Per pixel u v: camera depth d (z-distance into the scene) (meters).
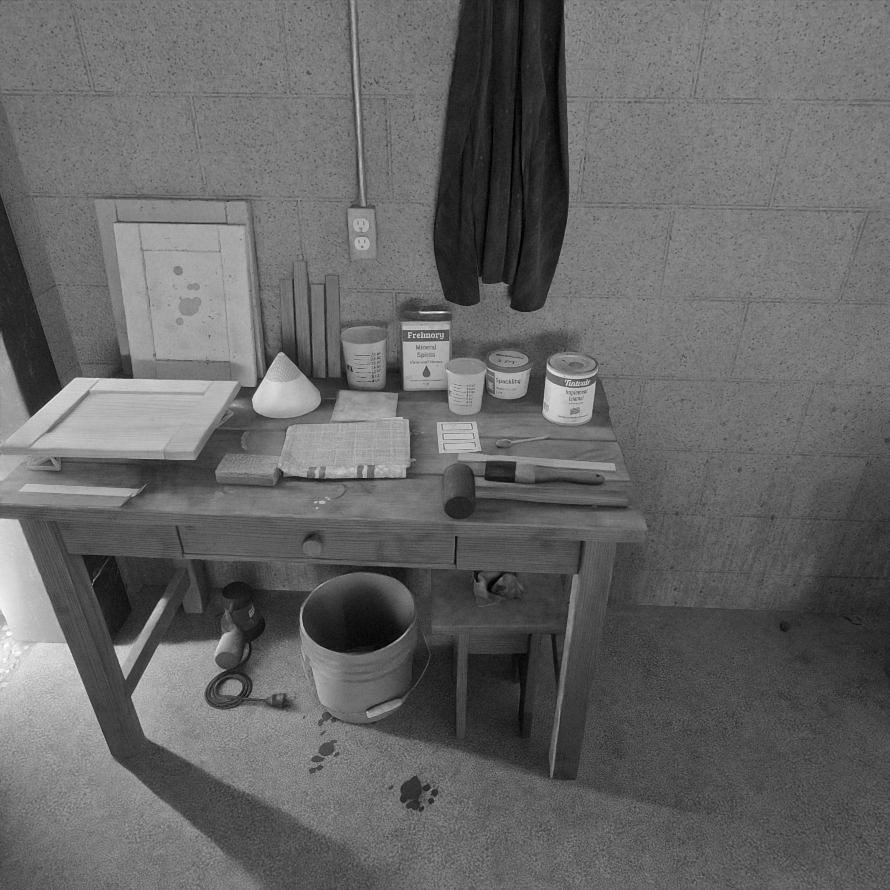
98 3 1.354
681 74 1.365
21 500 1.243
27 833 1.500
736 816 1.542
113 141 1.485
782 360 1.666
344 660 1.598
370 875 1.431
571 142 1.439
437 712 1.768
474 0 1.235
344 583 1.819
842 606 2.061
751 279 1.568
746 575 2.018
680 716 1.763
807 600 2.055
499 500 1.255
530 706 1.643
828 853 1.475
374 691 1.672
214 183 1.520
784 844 1.490
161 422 1.362
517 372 1.545
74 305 1.686
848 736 1.717
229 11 1.349
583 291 1.603
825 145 1.418
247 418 1.506
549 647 1.954
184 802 1.561
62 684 1.835
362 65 1.386
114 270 1.580
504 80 1.301
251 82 1.412
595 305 1.619
